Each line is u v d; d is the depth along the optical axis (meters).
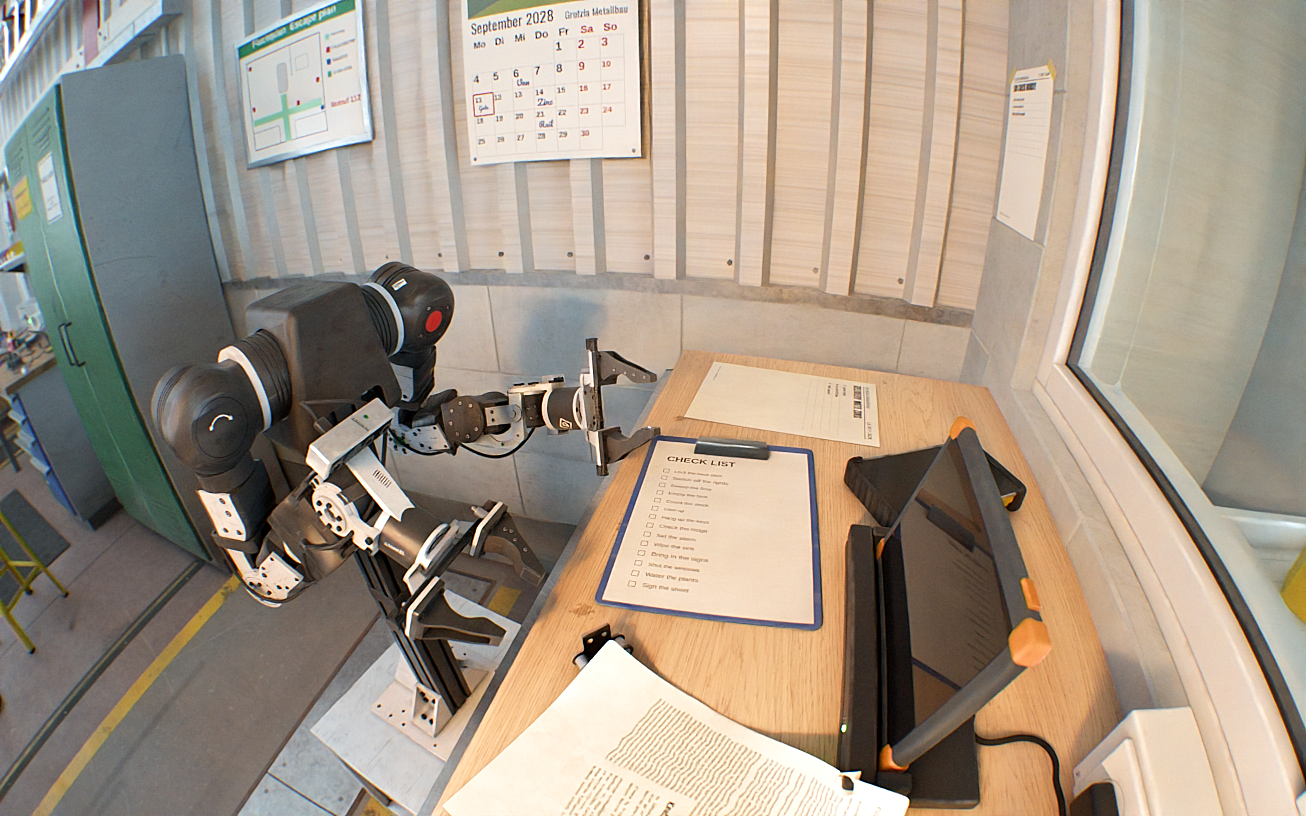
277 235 1.456
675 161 1.078
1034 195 0.722
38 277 1.182
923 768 0.350
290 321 0.467
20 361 1.515
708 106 1.027
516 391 0.734
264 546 0.488
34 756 0.842
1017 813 0.314
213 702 1.259
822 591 0.547
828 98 0.956
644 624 0.518
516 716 0.427
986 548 0.338
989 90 0.846
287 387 0.488
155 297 1.308
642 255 1.239
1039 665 0.434
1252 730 0.216
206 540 1.621
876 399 0.893
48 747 0.897
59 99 0.760
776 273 1.180
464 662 0.977
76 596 1.489
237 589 1.684
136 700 1.181
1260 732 0.206
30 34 1.012
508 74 1.044
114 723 1.080
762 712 0.430
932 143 0.917
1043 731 0.373
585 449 1.525
